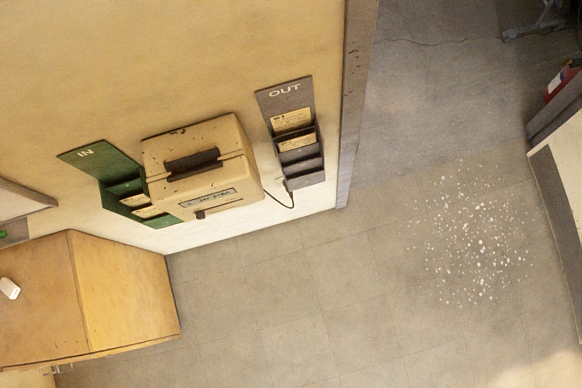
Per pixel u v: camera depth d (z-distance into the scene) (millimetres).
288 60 814
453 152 2323
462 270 2183
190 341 2242
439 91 2404
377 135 2385
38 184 1024
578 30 2343
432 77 2426
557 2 2378
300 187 1396
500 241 2193
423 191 2292
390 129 2385
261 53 768
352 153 1439
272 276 2276
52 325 1363
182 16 616
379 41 2504
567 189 1919
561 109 1869
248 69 808
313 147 1180
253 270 2292
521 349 2056
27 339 1360
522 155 2276
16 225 1156
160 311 2016
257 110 983
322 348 2172
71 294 1379
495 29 2454
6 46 549
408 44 2483
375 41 2506
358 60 854
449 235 2229
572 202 1896
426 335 2133
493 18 2471
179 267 2333
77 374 2254
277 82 884
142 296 1866
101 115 813
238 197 1044
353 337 2169
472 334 2107
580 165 1759
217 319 2255
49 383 2198
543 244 2161
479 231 2216
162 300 2085
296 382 2147
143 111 846
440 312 2150
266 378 2165
